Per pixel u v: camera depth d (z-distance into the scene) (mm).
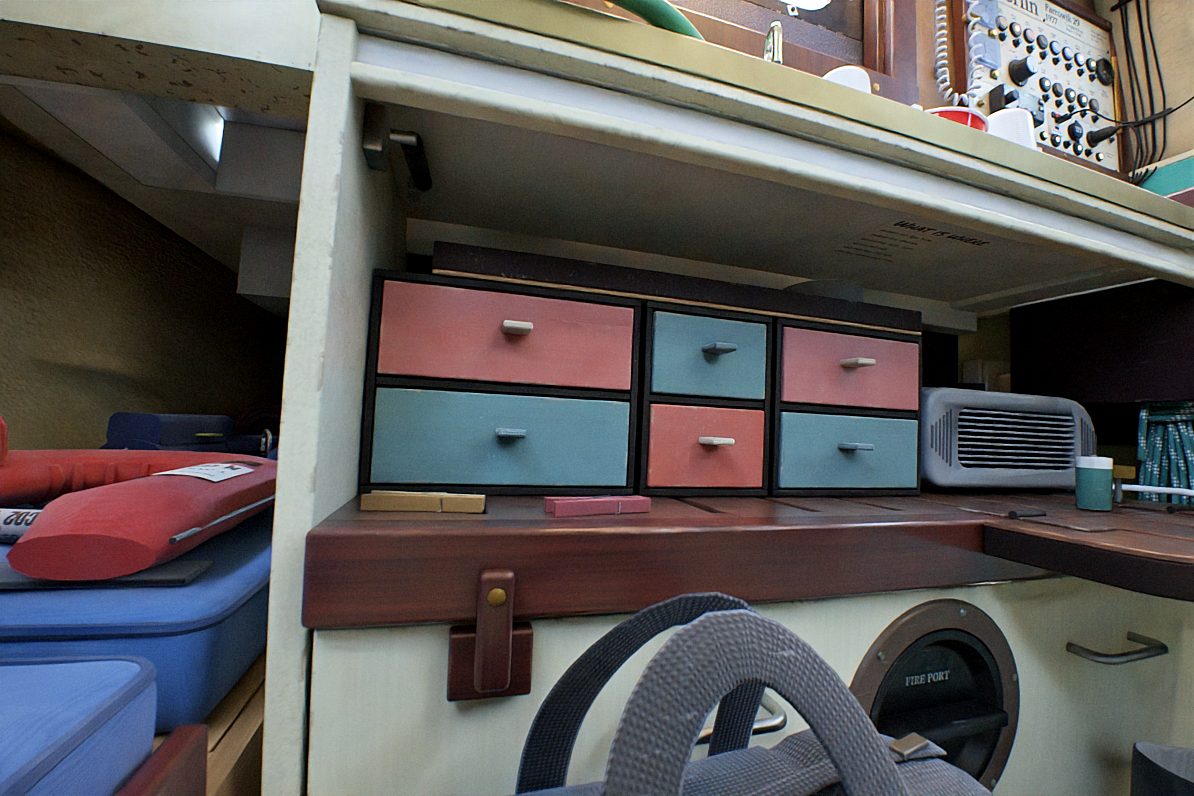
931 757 224
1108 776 408
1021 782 375
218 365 1509
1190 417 536
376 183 347
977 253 540
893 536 326
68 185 1028
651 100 313
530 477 378
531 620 271
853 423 466
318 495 250
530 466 378
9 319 880
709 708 163
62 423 927
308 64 542
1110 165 922
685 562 282
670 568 279
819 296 463
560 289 395
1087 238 423
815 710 174
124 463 524
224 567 347
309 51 542
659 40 296
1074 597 399
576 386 392
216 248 1131
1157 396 545
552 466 383
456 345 366
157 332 1283
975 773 356
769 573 297
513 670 254
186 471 380
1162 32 869
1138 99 920
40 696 173
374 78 258
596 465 393
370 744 246
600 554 268
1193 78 839
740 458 430
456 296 367
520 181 435
